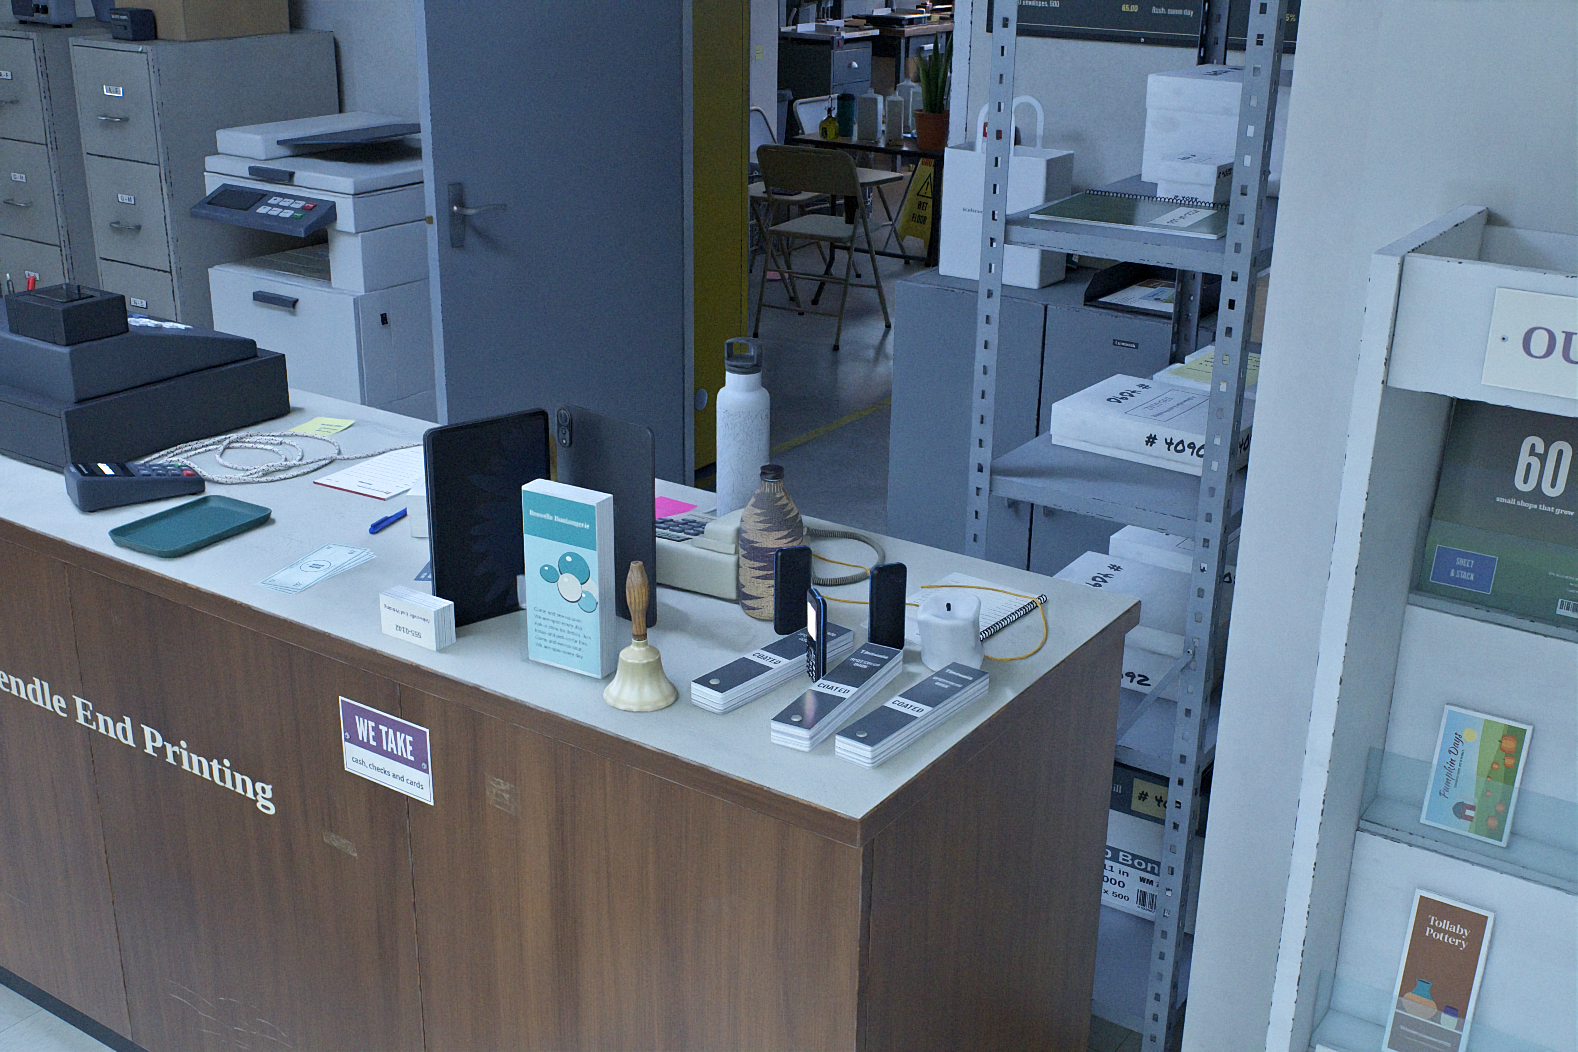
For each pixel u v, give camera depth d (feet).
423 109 13.571
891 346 23.248
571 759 6.333
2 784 8.803
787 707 6.060
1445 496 6.924
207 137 16.680
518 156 14.339
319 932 7.574
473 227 14.143
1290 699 7.826
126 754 8.052
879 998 6.004
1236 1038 8.506
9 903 9.129
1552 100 6.520
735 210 17.733
